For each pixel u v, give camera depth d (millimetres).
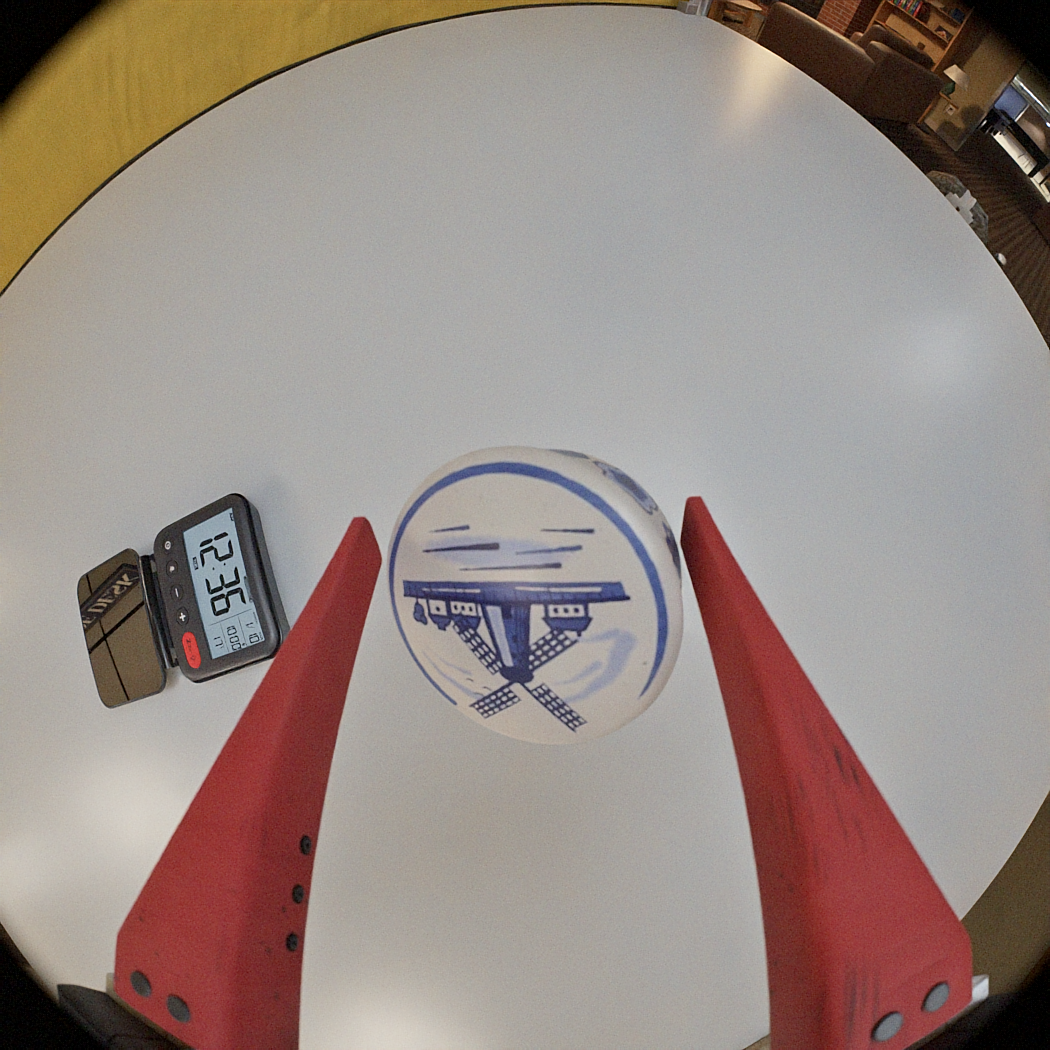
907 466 262
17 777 167
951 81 1321
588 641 88
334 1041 156
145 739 200
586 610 86
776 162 319
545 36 357
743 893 204
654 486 246
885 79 1168
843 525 250
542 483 86
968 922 550
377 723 216
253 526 214
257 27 241
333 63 334
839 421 263
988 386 291
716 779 219
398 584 106
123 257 265
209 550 208
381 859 200
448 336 257
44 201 221
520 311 262
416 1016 173
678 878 206
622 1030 176
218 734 207
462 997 180
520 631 92
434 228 273
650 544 82
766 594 239
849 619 239
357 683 219
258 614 203
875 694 231
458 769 214
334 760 210
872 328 283
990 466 272
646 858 208
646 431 252
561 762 218
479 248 271
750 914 200
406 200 278
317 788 65
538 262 270
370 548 103
